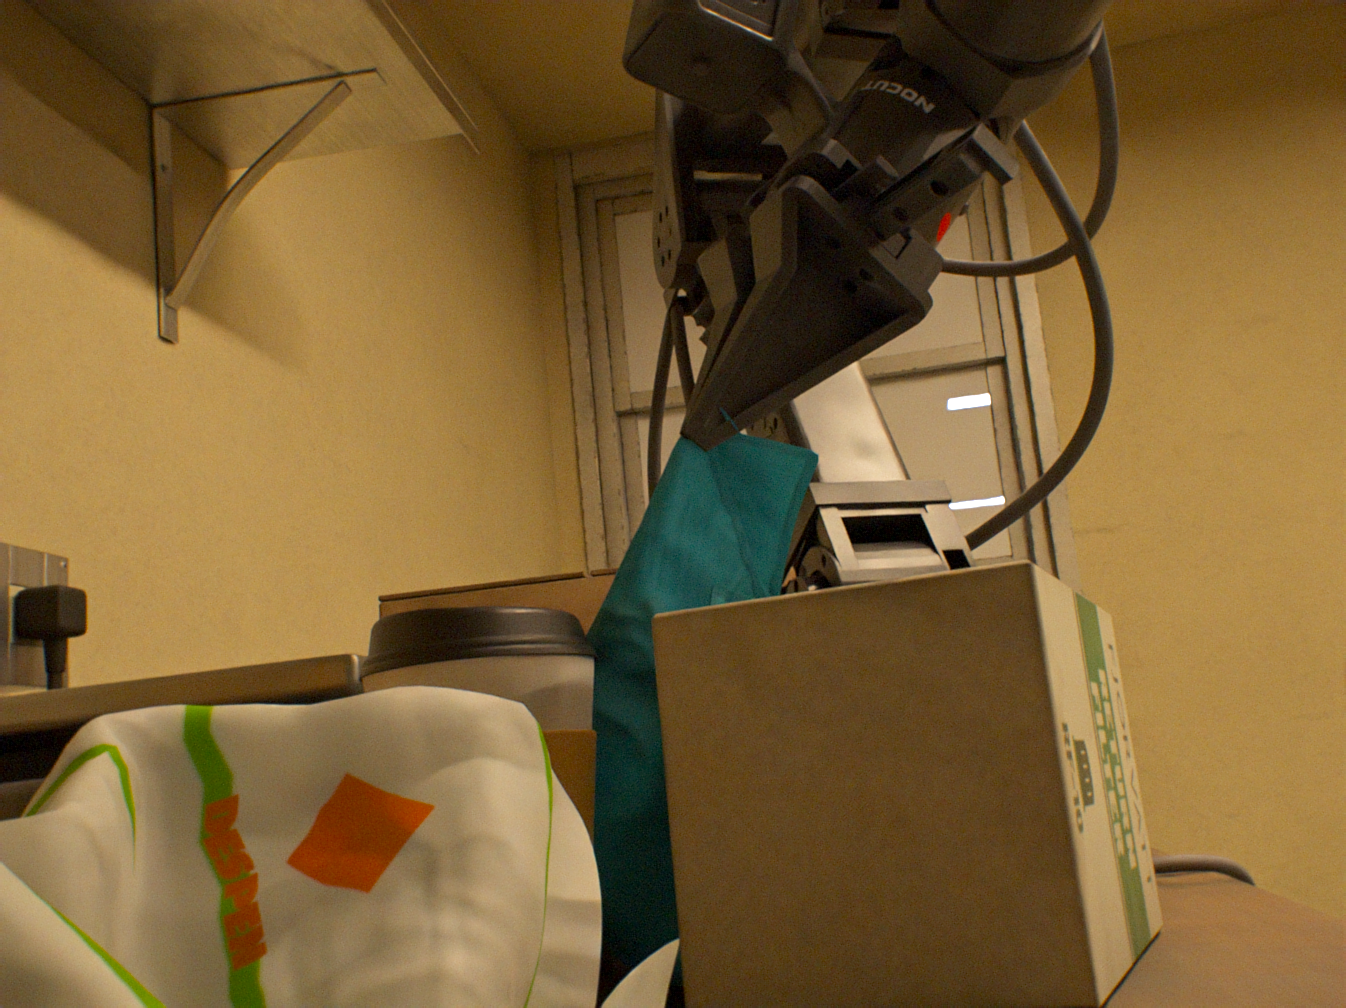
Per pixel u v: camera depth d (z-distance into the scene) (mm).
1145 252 2327
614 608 435
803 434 647
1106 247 2340
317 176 1574
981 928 335
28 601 878
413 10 1998
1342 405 2233
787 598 365
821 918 350
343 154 1660
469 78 2234
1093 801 367
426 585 1743
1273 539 2216
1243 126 2335
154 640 1128
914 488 623
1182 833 2165
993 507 2373
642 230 2541
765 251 461
